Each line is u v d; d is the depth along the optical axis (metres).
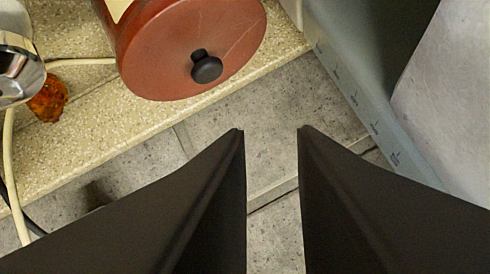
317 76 0.433
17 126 0.454
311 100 0.425
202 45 0.329
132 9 0.289
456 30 0.155
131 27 0.285
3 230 0.445
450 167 0.219
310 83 0.432
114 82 0.455
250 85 0.444
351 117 0.411
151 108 0.435
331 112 0.417
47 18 0.346
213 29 0.318
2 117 0.429
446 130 0.202
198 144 0.434
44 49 0.374
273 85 0.439
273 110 0.430
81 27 0.372
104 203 0.433
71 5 0.345
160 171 0.432
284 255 0.382
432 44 0.178
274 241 0.388
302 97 0.428
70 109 0.454
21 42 0.203
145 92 0.349
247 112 0.435
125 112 0.439
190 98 0.430
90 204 0.435
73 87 0.440
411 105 0.225
